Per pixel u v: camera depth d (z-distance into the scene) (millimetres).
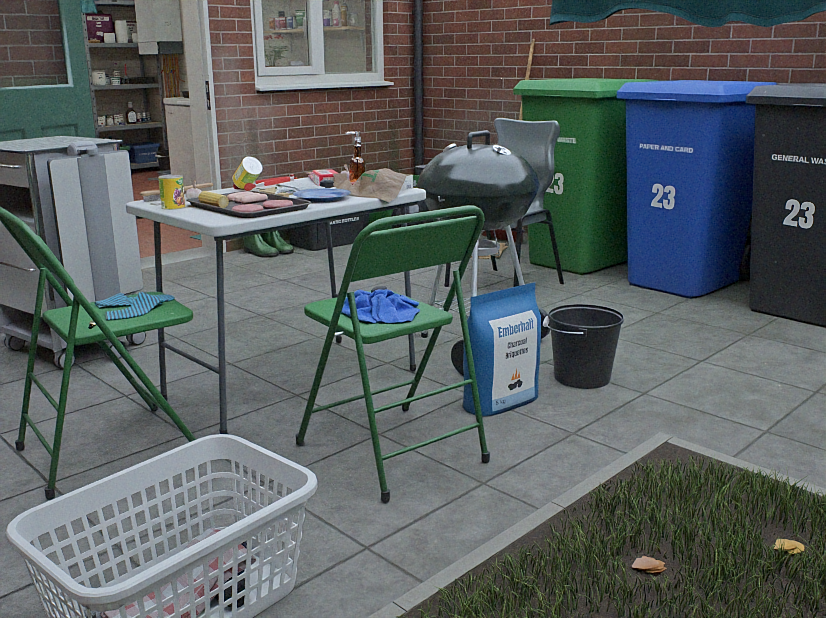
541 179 4158
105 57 8604
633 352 3316
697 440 2551
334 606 1793
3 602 1807
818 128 3379
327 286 4317
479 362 2681
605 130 4240
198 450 1965
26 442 2576
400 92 5871
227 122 4918
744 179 4028
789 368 3128
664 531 2043
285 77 5211
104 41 8254
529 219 4015
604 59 4832
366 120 5698
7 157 2990
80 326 2295
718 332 3544
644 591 1824
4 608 1787
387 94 5787
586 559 1924
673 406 2801
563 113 4281
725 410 2764
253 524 1632
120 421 2724
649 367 3154
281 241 5091
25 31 3834
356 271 2115
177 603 1556
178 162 7483
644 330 3580
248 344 3452
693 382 3005
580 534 2047
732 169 3909
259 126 5086
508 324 2694
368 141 5752
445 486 2295
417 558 1964
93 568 1931
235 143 4989
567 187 4390
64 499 1713
